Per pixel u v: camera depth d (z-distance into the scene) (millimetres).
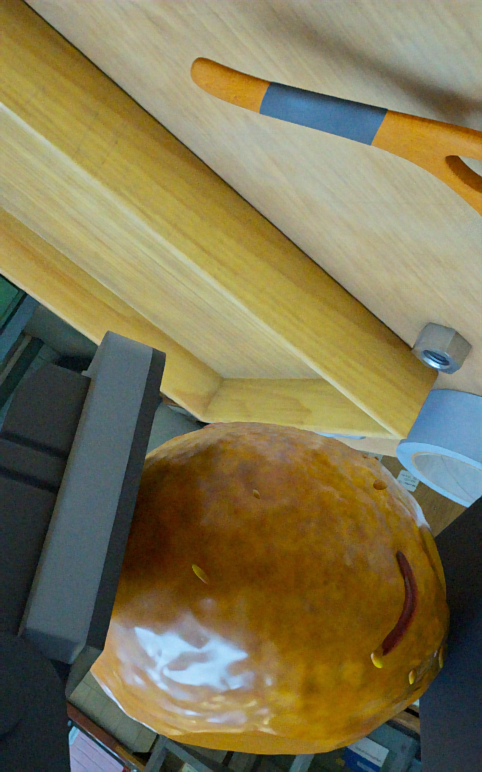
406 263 530
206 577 90
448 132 370
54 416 93
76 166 508
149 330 838
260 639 89
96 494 84
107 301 817
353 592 91
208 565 91
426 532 104
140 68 492
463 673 105
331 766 3039
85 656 76
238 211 558
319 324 589
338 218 525
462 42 358
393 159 448
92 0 460
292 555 90
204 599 90
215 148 526
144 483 101
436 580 100
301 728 96
